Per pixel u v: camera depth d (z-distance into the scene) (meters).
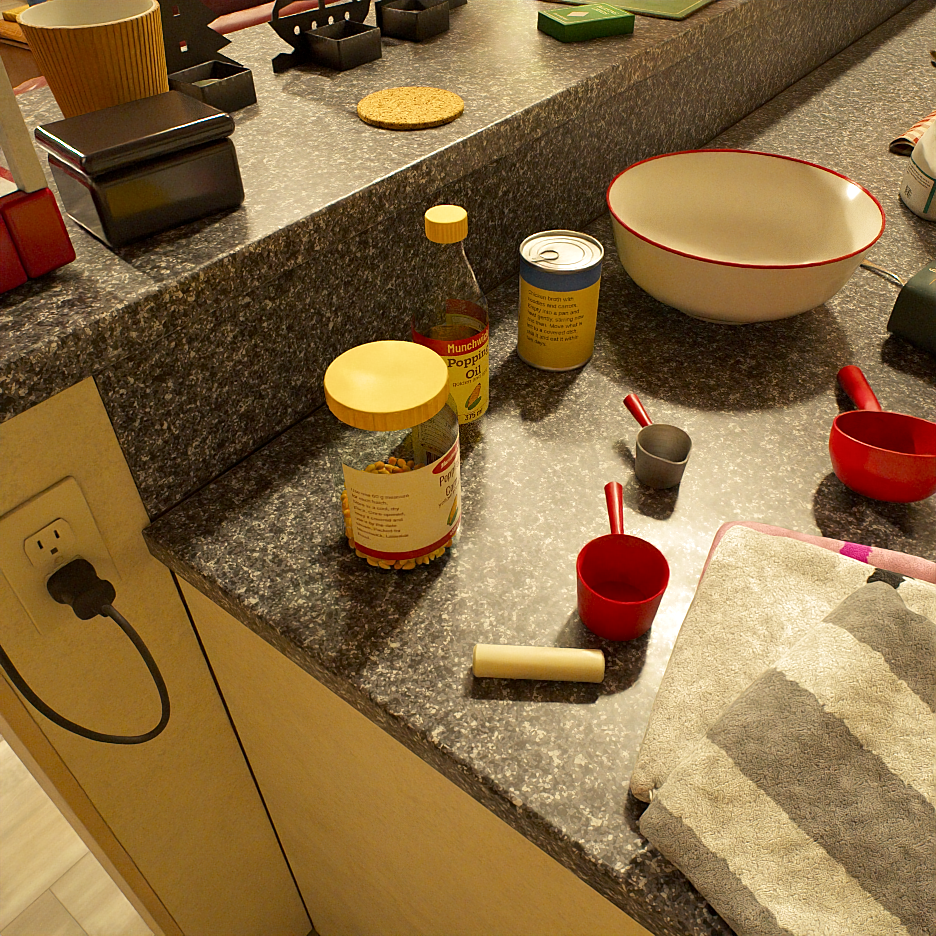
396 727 0.527
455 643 0.559
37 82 2.550
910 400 0.751
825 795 0.424
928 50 1.536
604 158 0.994
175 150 0.558
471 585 0.597
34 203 0.504
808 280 0.744
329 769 0.723
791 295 0.757
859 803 0.420
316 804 0.821
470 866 0.624
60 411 0.552
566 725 0.512
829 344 0.820
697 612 0.527
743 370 0.789
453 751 0.501
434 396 0.517
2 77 0.463
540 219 0.934
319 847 0.921
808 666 0.457
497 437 0.720
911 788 0.421
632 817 0.469
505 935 0.663
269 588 0.597
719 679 0.491
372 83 0.828
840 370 0.759
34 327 0.497
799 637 0.504
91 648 0.662
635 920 0.456
